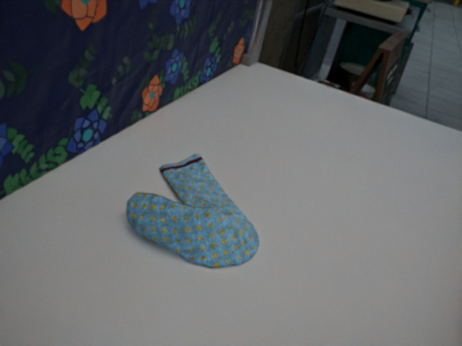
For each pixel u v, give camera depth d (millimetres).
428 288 451
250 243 440
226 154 612
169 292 381
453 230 556
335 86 2224
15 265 375
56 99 459
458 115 3219
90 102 517
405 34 1513
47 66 427
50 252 395
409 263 481
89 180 499
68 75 461
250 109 768
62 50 437
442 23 7365
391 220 548
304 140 701
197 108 728
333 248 477
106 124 570
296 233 488
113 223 444
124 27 519
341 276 441
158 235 409
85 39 463
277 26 1222
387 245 501
